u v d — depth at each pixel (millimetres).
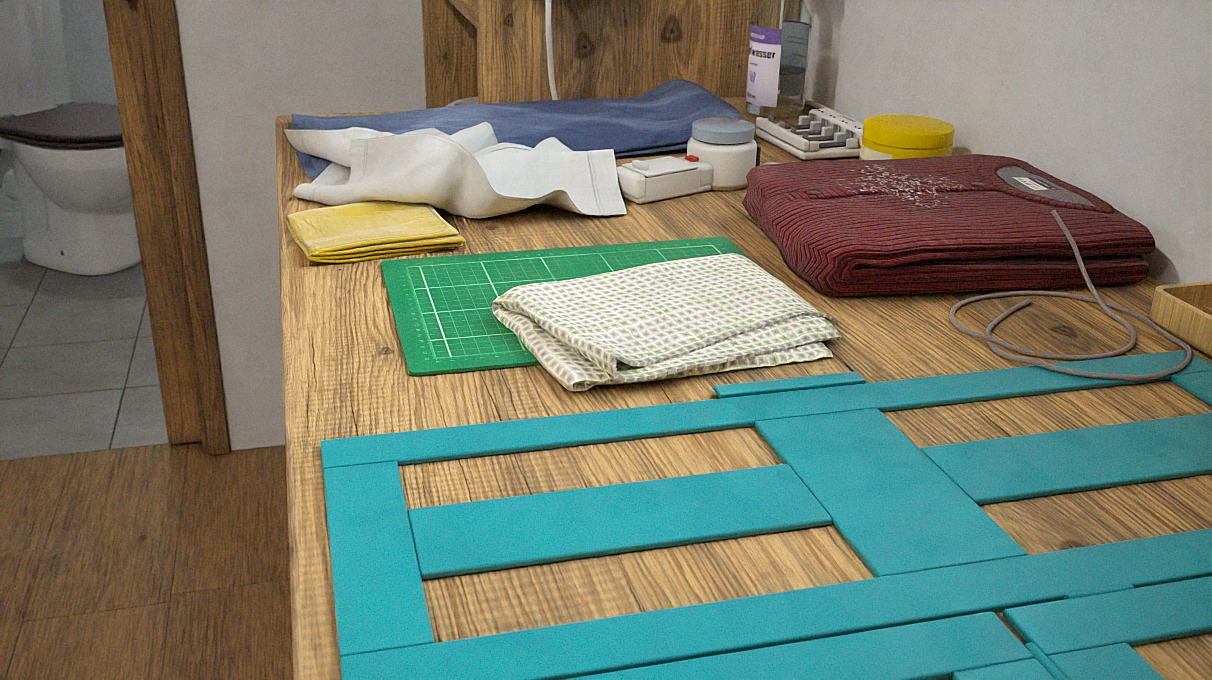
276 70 2180
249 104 2192
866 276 887
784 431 695
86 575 2044
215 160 2217
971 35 1197
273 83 2188
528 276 929
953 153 1250
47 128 3190
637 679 491
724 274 885
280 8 2139
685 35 1556
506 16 1487
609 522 601
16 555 2096
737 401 730
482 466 660
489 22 1485
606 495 625
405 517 602
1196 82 906
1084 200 983
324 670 499
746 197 1072
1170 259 950
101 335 2992
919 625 527
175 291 2336
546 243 1013
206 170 2220
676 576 566
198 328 2323
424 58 2100
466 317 850
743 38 1578
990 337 823
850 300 902
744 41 1580
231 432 2442
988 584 557
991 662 505
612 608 542
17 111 3381
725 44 1575
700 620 528
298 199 1119
